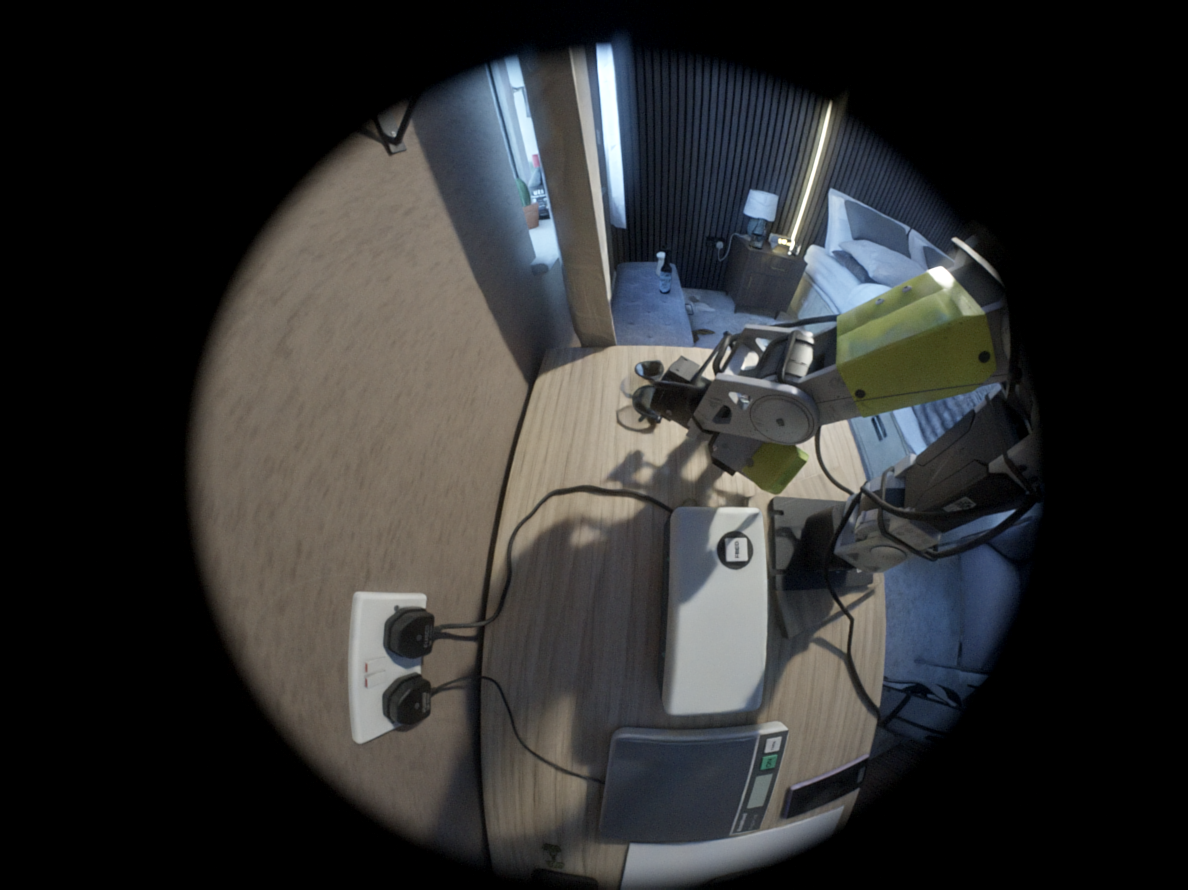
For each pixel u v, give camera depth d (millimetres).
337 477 125
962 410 415
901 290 67
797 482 318
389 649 137
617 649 268
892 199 564
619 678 252
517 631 282
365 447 150
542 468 375
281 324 63
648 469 362
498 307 323
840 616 247
